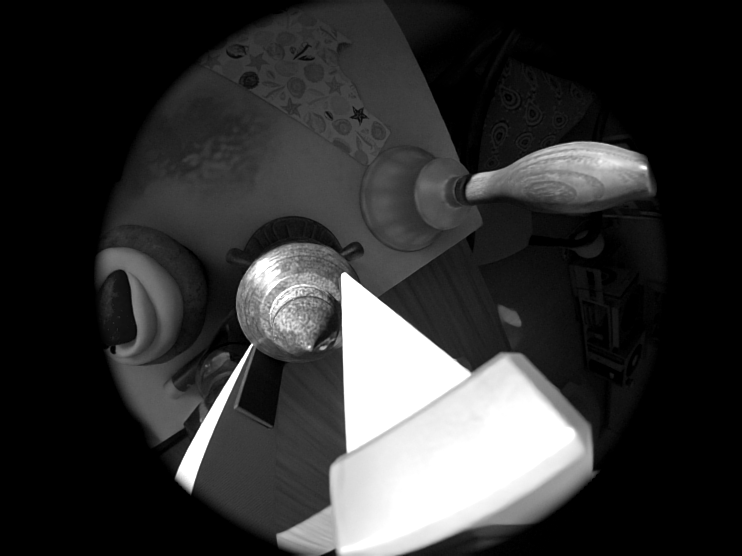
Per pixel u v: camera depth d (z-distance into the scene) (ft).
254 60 0.463
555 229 5.294
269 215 0.548
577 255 5.787
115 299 0.286
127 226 0.340
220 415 0.211
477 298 1.407
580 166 0.232
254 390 0.259
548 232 5.224
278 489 1.203
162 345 0.347
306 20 0.475
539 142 2.037
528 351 5.791
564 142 2.859
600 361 6.470
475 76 3.697
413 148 0.608
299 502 1.269
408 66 0.585
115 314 0.283
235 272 0.546
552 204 0.278
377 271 0.669
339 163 0.579
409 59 0.582
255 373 0.277
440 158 0.482
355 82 0.551
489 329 1.493
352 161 0.589
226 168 0.497
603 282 5.482
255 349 0.303
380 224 0.608
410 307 1.259
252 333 0.289
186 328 0.390
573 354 6.666
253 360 0.288
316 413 1.190
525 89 1.561
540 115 1.735
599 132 2.053
